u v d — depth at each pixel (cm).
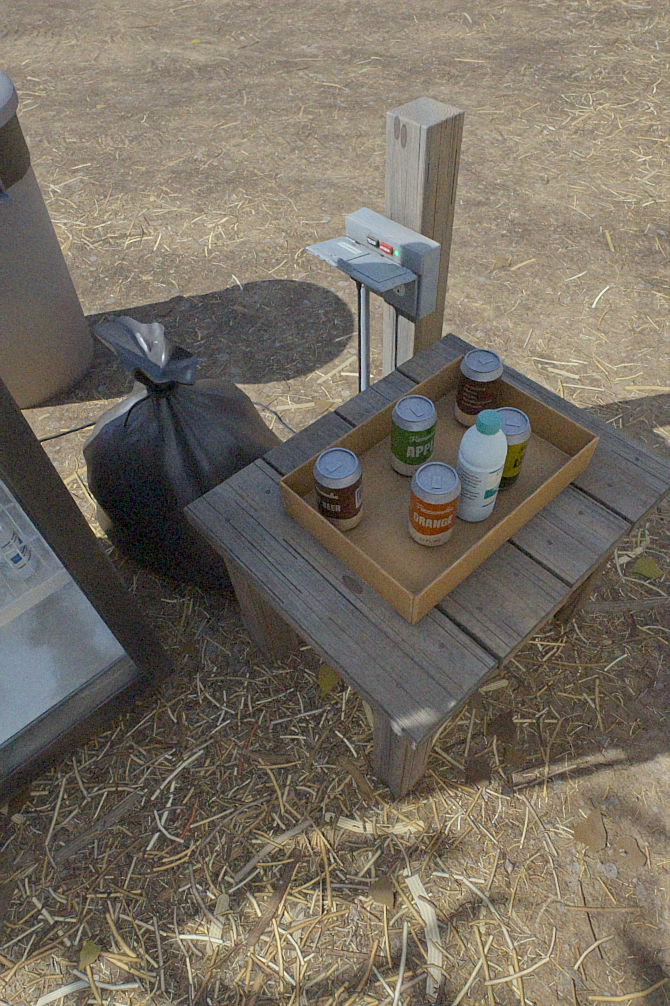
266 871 105.5
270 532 92.8
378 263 107.4
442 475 82.2
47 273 158.9
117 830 109.9
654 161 258.1
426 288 110.0
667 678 124.1
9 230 143.5
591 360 182.9
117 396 178.8
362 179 254.7
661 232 224.6
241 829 109.5
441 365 114.5
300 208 241.5
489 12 382.2
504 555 89.2
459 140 101.0
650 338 188.4
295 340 191.9
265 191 250.7
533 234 225.8
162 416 116.6
